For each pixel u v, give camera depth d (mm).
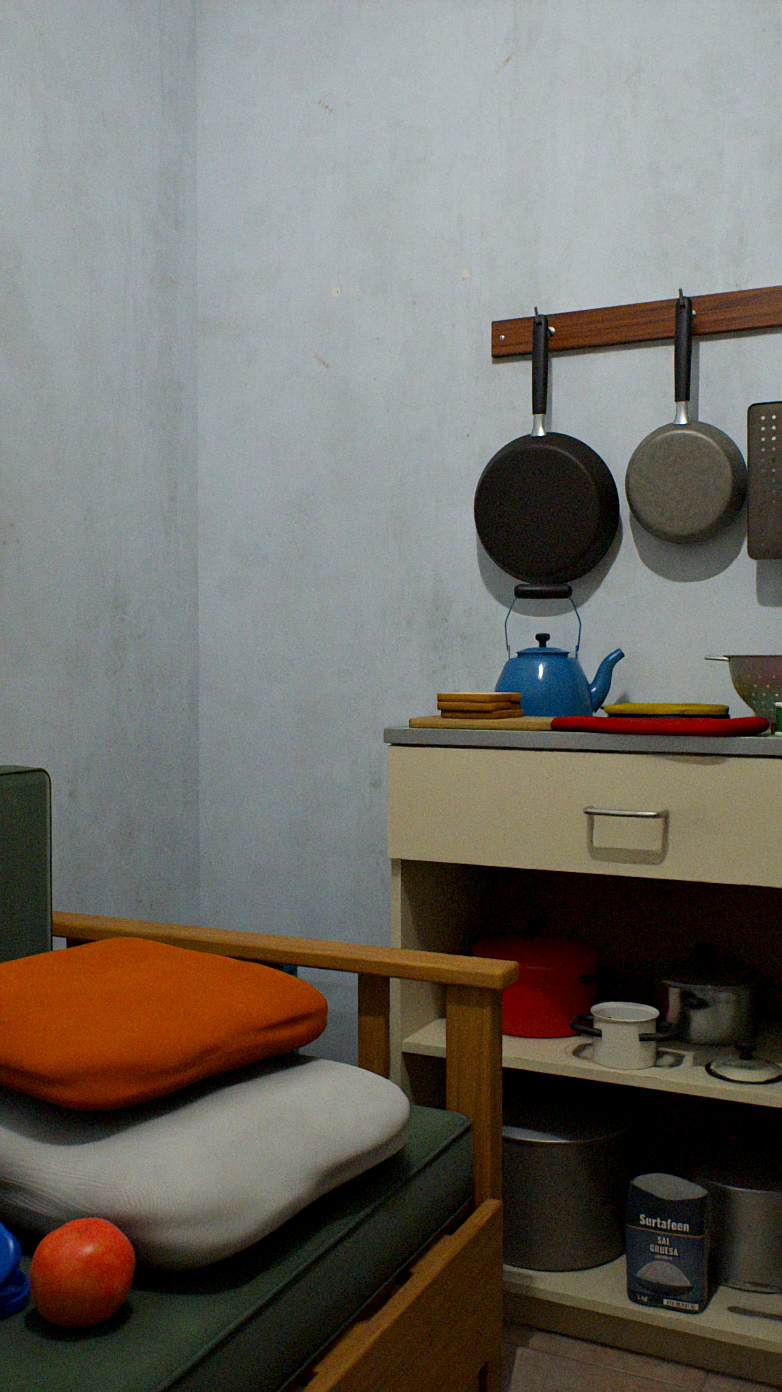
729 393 1977
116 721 2203
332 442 2285
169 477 2331
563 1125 1843
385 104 2218
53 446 2046
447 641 2199
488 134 2137
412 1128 1471
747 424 1885
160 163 2291
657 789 1665
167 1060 1204
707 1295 1760
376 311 2239
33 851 1760
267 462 2346
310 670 2319
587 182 2065
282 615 2342
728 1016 1837
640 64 2021
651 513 1956
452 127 2165
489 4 2129
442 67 2170
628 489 1966
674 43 1997
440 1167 1433
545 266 2101
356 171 2247
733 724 1610
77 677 2108
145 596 2272
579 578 2092
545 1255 1824
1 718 1950
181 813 2383
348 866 2298
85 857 2134
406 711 2237
